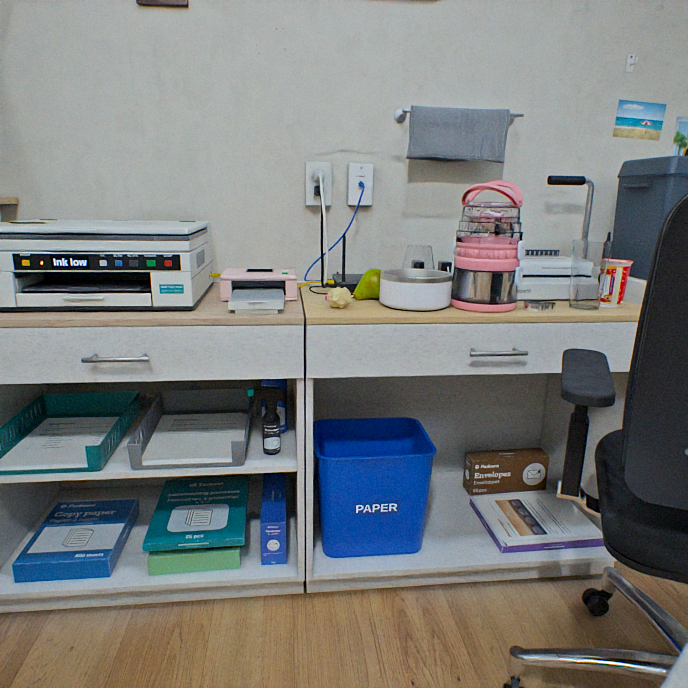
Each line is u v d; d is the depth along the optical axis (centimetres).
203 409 153.5
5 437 127.3
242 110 148.3
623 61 156.4
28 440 132.5
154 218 152.9
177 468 121.6
